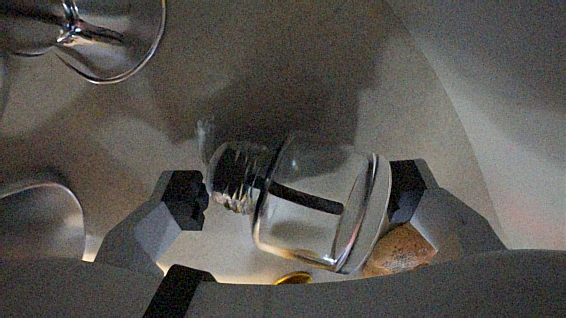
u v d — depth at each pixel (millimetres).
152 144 107
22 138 92
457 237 56
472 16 60
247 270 153
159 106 100
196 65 96
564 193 92
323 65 105
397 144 129
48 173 101
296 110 112
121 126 100
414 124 126
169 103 100
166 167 113
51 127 92
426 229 76
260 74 102
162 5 80
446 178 150
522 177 106
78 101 90
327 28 98
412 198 75
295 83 106
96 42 62
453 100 119
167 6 83
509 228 191
